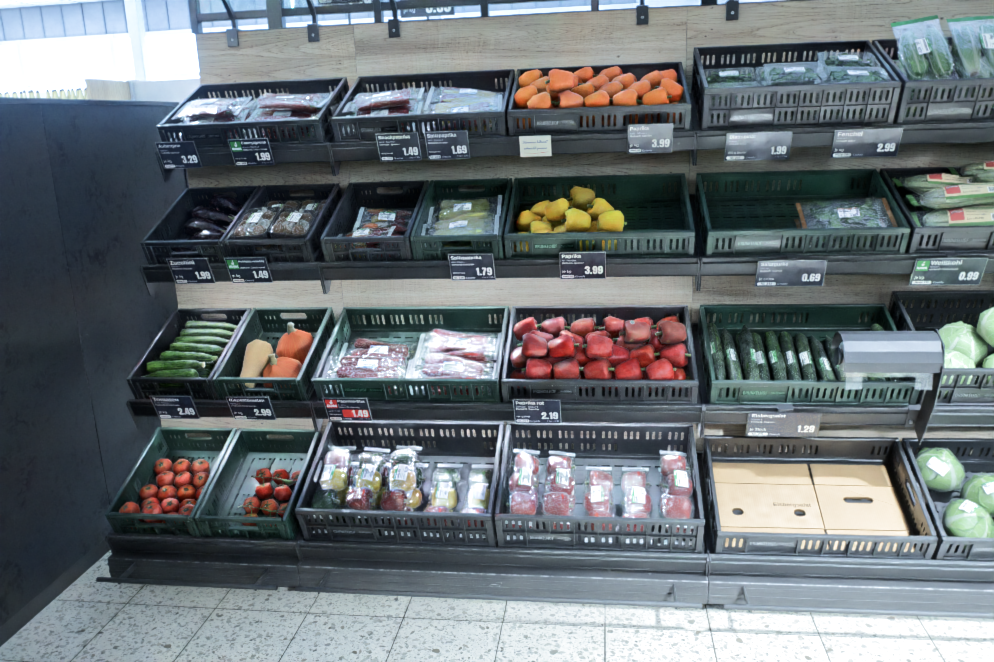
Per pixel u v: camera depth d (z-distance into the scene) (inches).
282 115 113.58
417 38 120.93
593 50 118.18
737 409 97.06
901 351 87.66
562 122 106.57
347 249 106.54
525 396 100.70
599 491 98.48
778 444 102.18
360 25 121.49
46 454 100.05
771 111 102.72
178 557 102.31
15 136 94.71
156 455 112.02
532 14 117.91
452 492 101.04
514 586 96.12
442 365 103.60
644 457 106.11
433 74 119.67
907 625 90.24
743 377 100.42
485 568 97.30
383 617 95.70
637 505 97.28
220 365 106.29
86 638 93.52
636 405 98.53
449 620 94.66
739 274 101.25
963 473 95.08
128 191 117.63
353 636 92.32
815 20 113.30
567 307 109.95
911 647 86.52
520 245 103.72
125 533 103.21
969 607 89.44
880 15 112.06
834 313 105.99
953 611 89.81
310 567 99.13
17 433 95.04
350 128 110.30
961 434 101.25
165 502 104.59
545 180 113.75
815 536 89.49
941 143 101.58
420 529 96.13
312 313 115.29
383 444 111.96
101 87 184.64
